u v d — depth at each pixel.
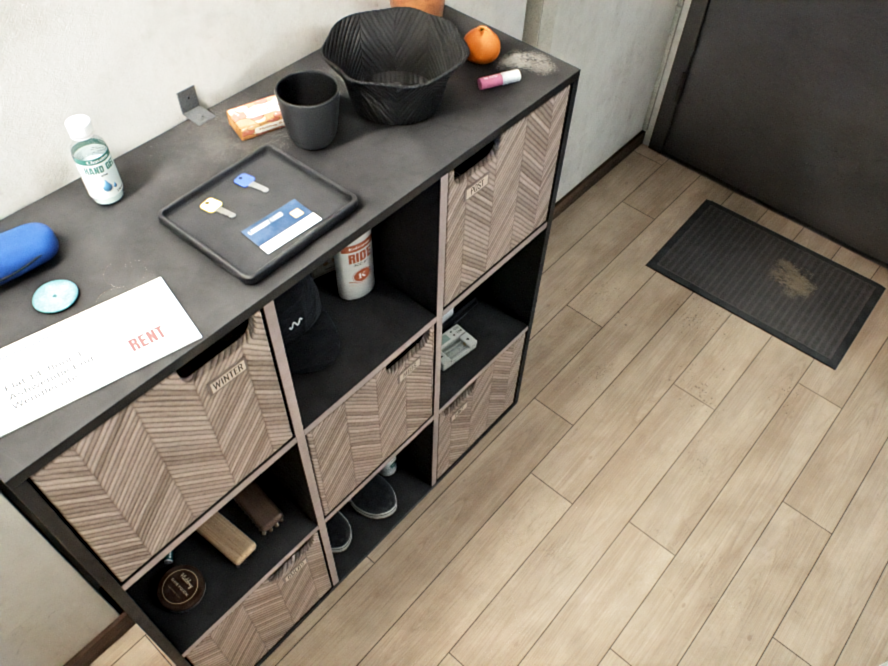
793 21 2.061
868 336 2.132
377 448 1.391
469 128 1.081
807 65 2.106
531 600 1.641
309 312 1.202
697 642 1.596
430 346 1.324
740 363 2.060
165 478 0.922
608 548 1.720
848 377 2.041
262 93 1.119
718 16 2.193
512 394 1.876
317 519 1.352
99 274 0.887
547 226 1.437
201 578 1.281
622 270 2.264
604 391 1.989
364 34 1.107
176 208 0.949
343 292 1.273
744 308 2.176
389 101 1.033
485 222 1.224
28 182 0.957
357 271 1.237
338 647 1.569
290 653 1.558
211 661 1.334
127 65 0.975
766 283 2.239
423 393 1.418
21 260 0.857
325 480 1.290
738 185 2.485
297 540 1.351
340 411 1.191
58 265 0.894
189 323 0.841
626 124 2.462
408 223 1.161
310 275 1.242
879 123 2.068
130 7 0.935
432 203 1.086
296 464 1.214
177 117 1.079
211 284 0.882
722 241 2.346
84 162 0.902
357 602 1.627
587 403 1.964
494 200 1.205
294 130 1.002
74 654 1.488
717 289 2.218
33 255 0.864
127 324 0.838
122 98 0.995
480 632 1.596
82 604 1.416
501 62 1.189
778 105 2.231
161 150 1.031
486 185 1.156
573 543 1.725
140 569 0.991
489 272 1.345
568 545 1.721
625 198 2.467
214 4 1.025
